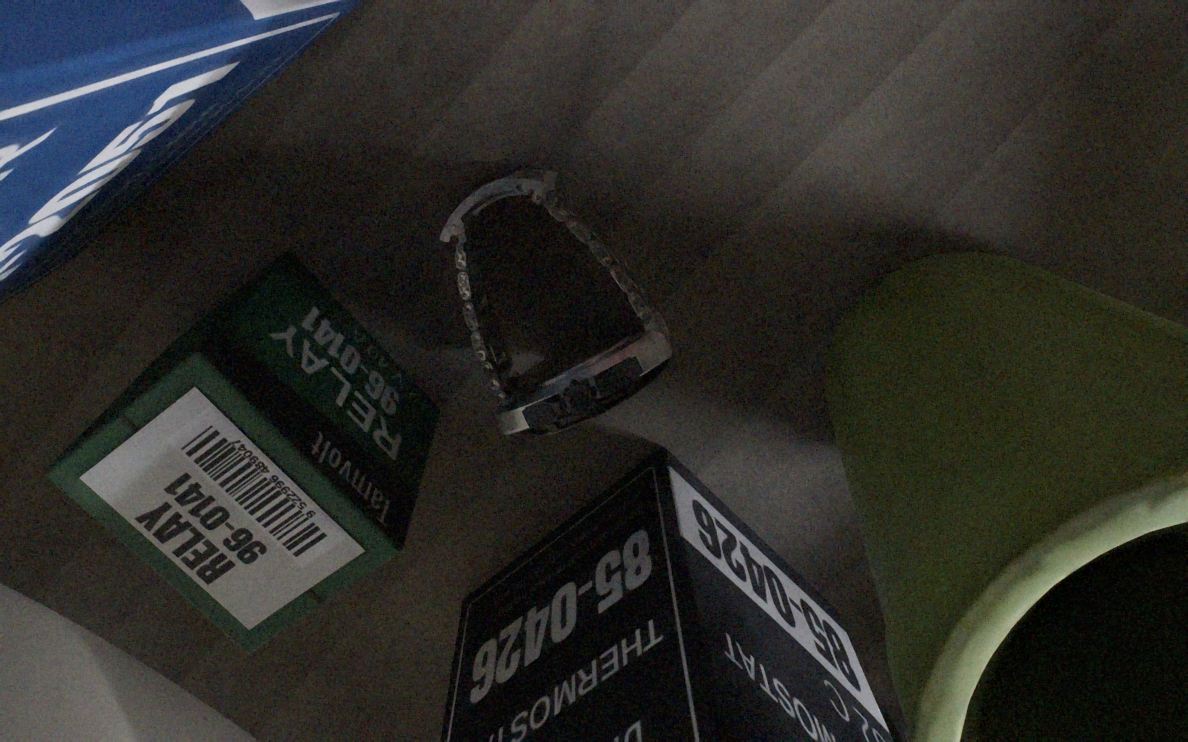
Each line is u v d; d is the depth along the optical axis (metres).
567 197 0.199
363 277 0.213
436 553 0.236
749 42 0.194
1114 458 0.108
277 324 0.185
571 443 0.225
